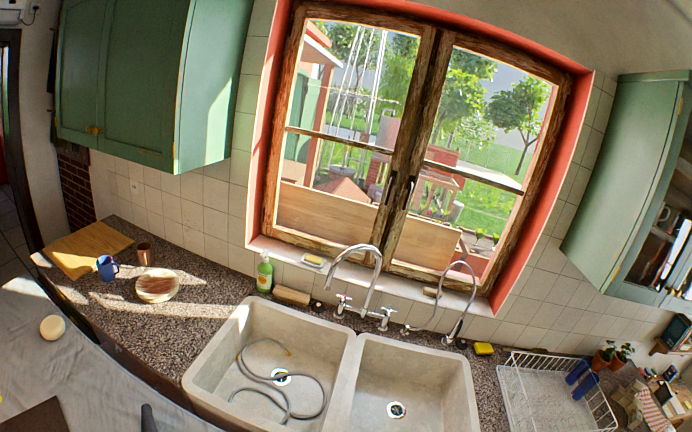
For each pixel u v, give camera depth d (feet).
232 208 3.622
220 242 3.894
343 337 3.417
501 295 3.427
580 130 2.336
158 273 3.278
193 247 4.079
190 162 2.572
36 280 4.575
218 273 3.850
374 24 2.742
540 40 2.141
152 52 1.983
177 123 2.208
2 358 1.125
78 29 2.019
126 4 1.824
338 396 2.471
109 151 2.495
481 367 3.106
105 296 2.647
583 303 3.032
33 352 1.461
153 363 2.165
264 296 3.677
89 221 4.816
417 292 3.696
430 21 2.692
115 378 1.817
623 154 1.918
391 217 3.681
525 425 2.201
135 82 2.132
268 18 2.623
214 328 2.901
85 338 2.012
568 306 3.103
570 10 1.894
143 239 4.007
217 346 2.681
